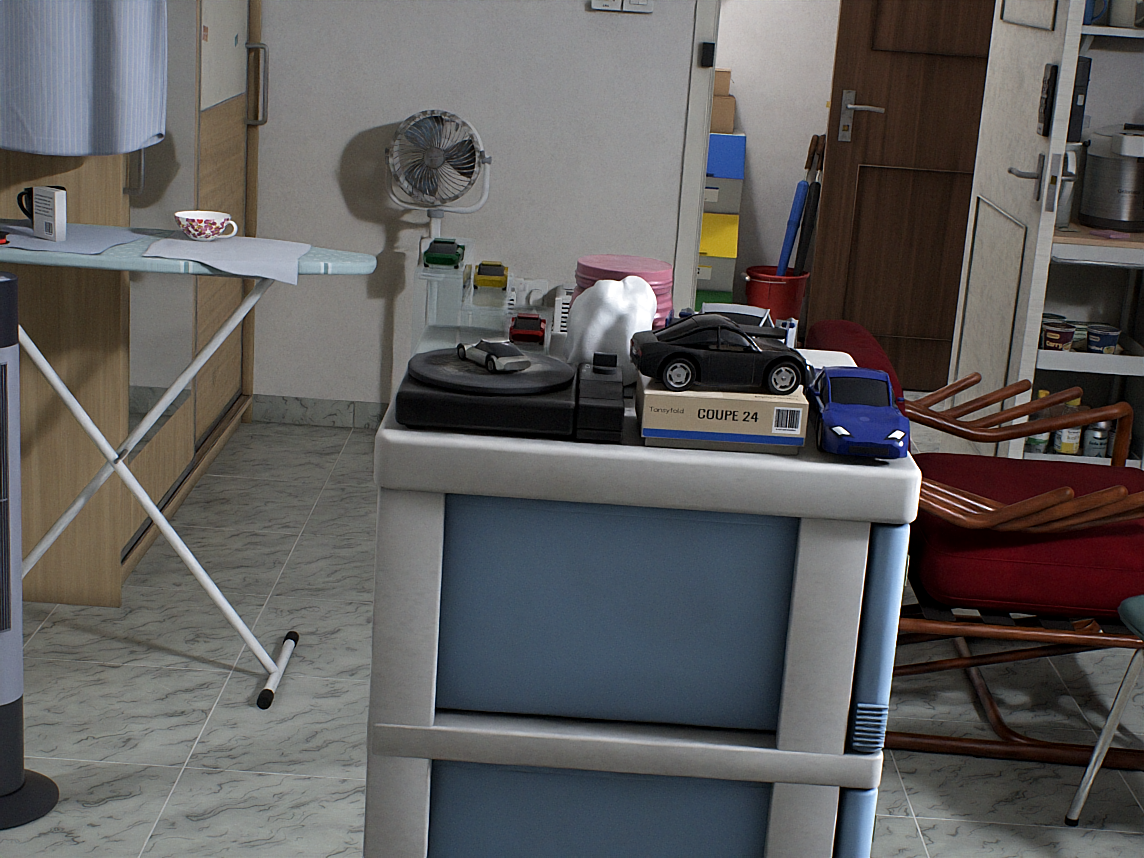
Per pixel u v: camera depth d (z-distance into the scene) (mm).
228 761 3330
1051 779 3493
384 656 1376
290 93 5319
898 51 6229
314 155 5366
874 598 1360
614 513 1361
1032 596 3502
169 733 3427
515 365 1366
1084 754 3545
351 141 5353
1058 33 4486
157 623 3948
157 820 3099
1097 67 5264
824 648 1369
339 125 5342
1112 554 3497
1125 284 5430
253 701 3591
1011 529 3390
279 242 3572
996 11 5193
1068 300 5446
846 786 1397
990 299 5020
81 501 3660
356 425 5574
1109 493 3343
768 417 1338
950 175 6345
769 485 1331
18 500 2977
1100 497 3346
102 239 3491
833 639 1367
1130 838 3277
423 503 1343
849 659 1371
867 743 1389
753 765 1394
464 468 1331
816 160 6759
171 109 4220
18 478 2969
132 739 3391
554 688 1405
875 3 6195
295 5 5253
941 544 3521
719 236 6557
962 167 6337
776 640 1390
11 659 3024
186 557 3614
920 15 6203
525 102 5316
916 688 3884
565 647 1395
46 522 3969
